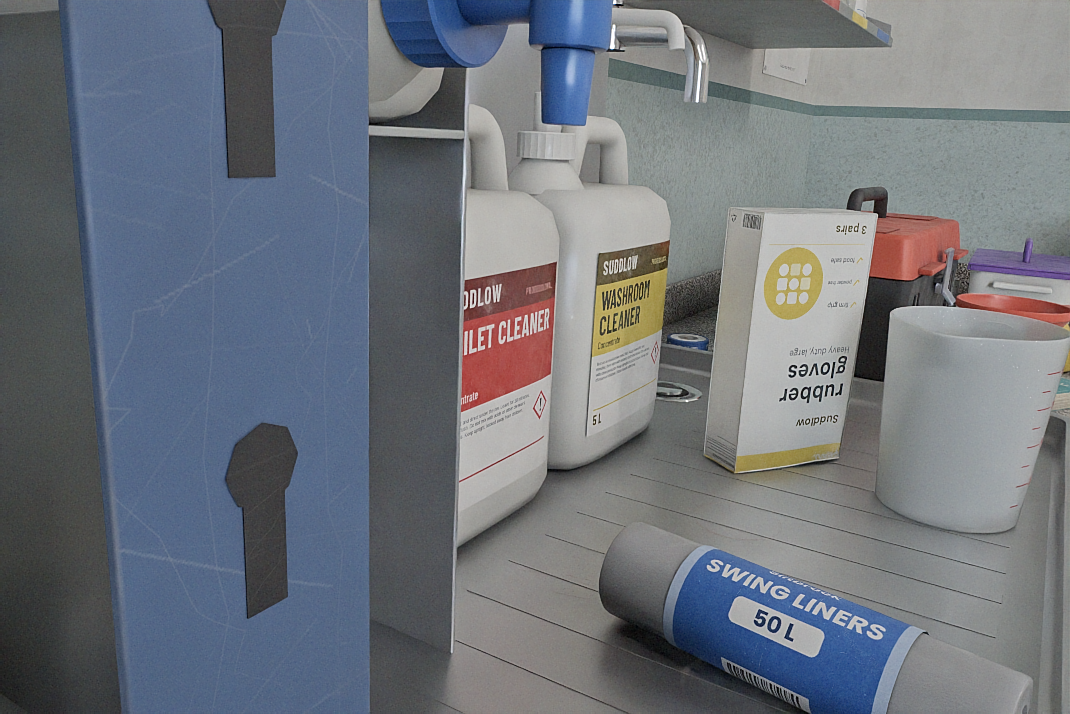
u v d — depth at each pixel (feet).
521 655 1.439
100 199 0.243
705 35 4.088
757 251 2.138
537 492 2.069
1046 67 5.234
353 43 0.316
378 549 1.475
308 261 0.316
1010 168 5.437
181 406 0.279
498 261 1.702
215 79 0.269
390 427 1.403
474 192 1.857
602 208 2.097
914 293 3.314
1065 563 1.685
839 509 2.095
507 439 1.852
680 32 1.932
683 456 2.399
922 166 5.702
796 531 1.962
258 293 0.298
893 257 3.215
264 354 0.306
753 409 2.252
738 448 2.267
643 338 2.399
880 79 5.735
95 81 0.236
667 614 1.406
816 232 2.184
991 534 1.997
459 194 1.239
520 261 1.772
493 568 1.726
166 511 0.281
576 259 2.072
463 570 1.713
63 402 1.003
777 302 2.191
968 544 1.939
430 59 0.905
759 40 4.255
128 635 0.277
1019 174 5.418
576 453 2.213
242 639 0.321
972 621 1.614
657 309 2.455
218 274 0.283
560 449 2.198
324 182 0.316
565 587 1.667
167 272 0.266
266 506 0.318
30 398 1.042
